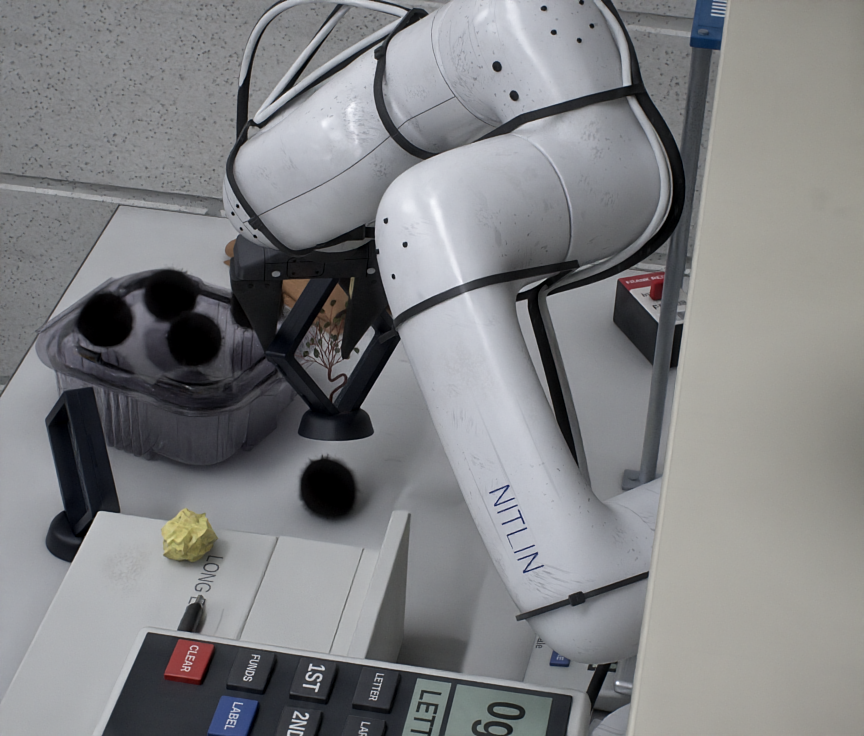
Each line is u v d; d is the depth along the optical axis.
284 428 1.706
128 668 1.146
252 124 1.366
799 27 0.888
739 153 0.786
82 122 1.990
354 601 1.406
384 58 1.256
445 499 1.637
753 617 0.558
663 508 0.598
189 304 1.687
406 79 1.235
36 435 1.681
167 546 1.419
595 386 1.781
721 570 0.574
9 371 2.148
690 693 0.532
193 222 1.982
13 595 1.513
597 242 1.162
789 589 0.569
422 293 1.110
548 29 1.160
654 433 1.634
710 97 1.872
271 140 1.289
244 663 1.145
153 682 1.134
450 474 1.665
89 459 1.493
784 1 0.911
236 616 1.387
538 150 1.143
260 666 1.144
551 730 1.118
